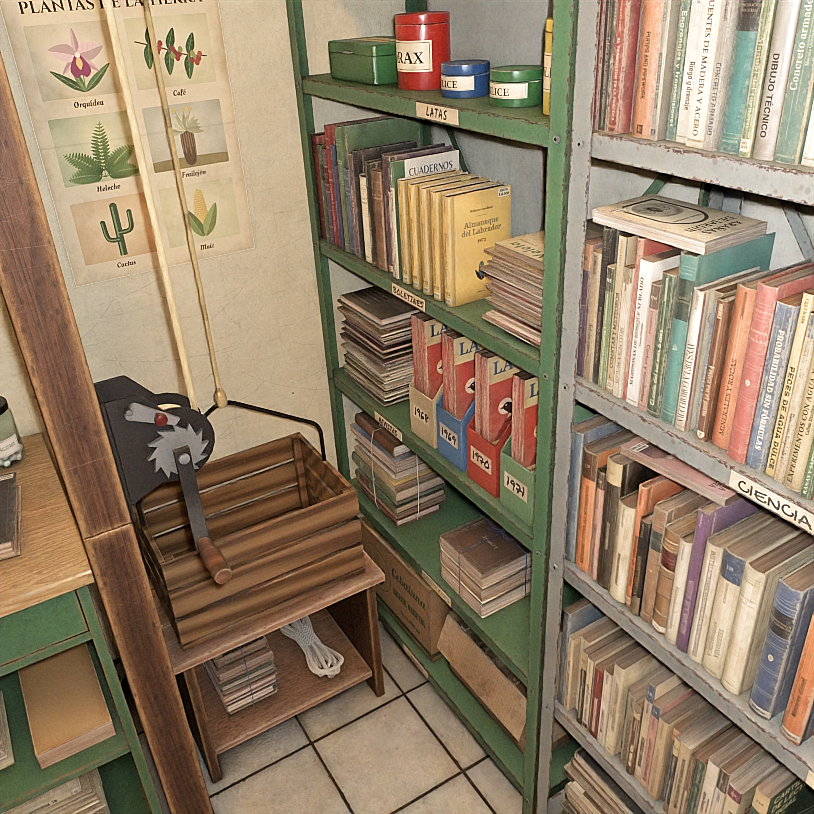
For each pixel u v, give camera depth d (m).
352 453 2.147
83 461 1.095
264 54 1.697
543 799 1.687
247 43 1.669
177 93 1.633
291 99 1.767
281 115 1.770
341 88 1.537
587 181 1.025
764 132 0.810
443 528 2.027
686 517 1.140
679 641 1.165
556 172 1.072
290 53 1.725
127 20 1.531
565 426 1.224
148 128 1.630
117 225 1.675
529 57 1.531
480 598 1.722
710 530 1.060
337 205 1.745
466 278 1.440
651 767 1.325
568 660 1.457
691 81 0.880
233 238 1.823
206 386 1.943
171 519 1.957
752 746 1.195
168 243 1.748
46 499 1.529
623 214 1.032
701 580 1.091
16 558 1.375
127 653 1.266
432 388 1.674
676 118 0.915
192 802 1.483
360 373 1.939
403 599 2.138
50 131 1.538
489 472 1.517
